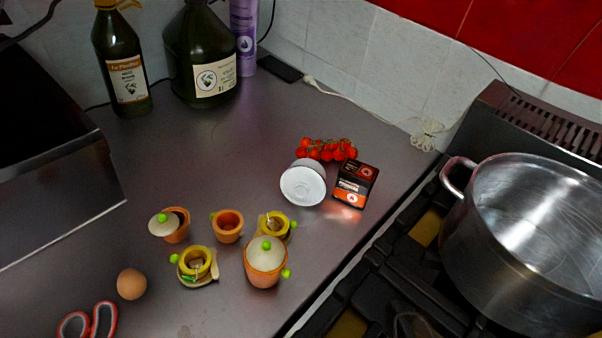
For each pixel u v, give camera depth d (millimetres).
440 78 841
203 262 611
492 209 685
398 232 649
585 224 600
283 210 735
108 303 559
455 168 772
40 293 571
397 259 622
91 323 548
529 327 506
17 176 513
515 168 616
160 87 972
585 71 659
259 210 728
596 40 633
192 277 588
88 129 576
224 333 560
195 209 712
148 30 887
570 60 664
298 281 632
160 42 930
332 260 669
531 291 463
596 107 674
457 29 765
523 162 607
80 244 633
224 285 612
